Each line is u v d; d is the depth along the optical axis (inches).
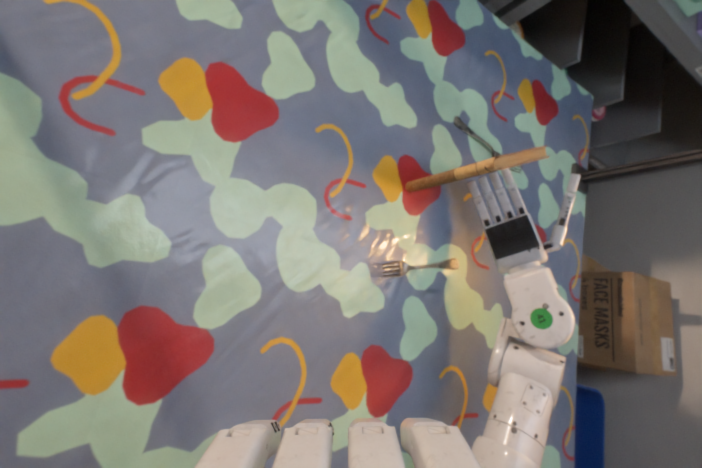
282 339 21.75
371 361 24.66
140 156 18.97
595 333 47.78
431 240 28.41
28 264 16.51
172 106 19.97
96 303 17.51
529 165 35.65
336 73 25.47
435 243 28.59
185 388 19.00
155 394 18.34
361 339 24.44
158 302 18.74
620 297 46.40
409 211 27.58
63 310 16.92
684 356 50.49
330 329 23.37
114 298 17.86
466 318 29.47
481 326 30.23
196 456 19.00
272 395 21.16
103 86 18.51
